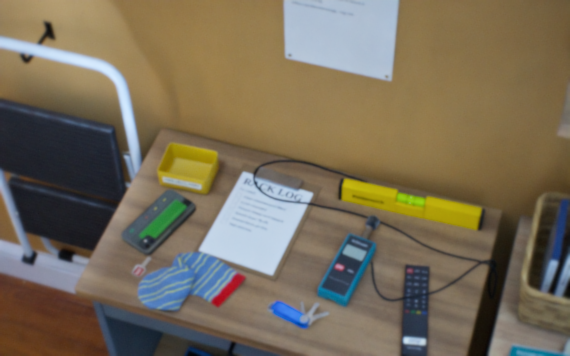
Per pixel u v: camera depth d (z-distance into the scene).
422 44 1.782
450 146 1.963
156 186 2.110
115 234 2.034
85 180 2.273
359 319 1.897
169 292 1.912
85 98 2.231
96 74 2.152
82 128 2.137
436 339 1.867
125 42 2.040
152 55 2.044
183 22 1.939
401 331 1.879
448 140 1.951
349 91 1.936
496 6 1.664
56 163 2.264
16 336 2.863
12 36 2.146
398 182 2.100
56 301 2.934
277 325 1.893
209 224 2.040
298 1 1.795
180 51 2.007
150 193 2.099
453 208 1.997
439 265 1.971
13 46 2.024
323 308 1.914
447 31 1.740
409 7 1.726
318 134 2.065
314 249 2.001
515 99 1.811
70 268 2.846
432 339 1.867
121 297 1.938
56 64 2.171
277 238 2.013
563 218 1.815
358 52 1.844
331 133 2.049
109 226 2.047
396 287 1.941
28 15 2.075
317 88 1.959
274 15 1.846
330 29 1.823
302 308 1.905
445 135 1.943
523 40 1.700
